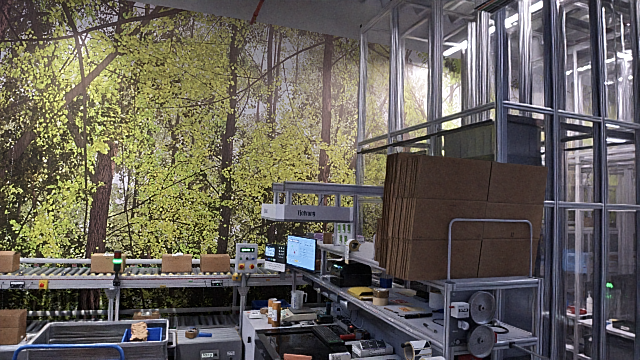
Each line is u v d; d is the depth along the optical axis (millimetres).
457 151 3207
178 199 4917
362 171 4821
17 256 4010
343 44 5749
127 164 4749
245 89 5258
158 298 4780
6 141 4345
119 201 4699
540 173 2281
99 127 4669
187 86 5022
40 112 4472
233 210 5126
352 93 5753
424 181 2035
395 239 2180
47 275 3999
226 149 5138
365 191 3379
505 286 2130
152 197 4821
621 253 6240
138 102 4825
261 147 5287
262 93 5329
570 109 7157
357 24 5840
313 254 3811
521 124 2886
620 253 6223
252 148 5247
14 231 4326
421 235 2062
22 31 4447
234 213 5128
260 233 5222
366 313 3712
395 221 2196
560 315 3798
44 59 4510
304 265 3920
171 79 4963
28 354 2940
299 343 3403
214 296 4992
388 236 2423
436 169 2050
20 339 3561
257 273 4635
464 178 2111
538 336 2190
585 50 7179
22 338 3612
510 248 2264
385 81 5938
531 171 2257
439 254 2110
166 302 4807
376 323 3524
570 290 6044
